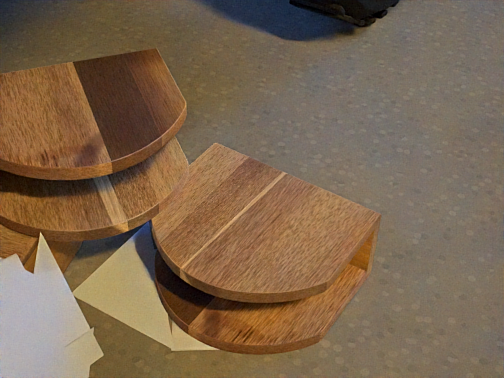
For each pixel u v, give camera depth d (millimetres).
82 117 586
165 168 634
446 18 984
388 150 789
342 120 822
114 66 638
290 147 786
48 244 609
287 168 762
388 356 607
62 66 635
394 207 729
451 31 962
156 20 950
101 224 584
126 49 901
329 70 888
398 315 636
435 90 869
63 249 638
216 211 616
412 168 771
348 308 639
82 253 670
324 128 811
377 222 624
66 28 928
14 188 610
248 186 639
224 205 621
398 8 997
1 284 532
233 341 595
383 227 709
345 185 748
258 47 917
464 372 599
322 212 621
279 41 928
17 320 532
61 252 635
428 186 752
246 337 599
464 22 979
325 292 635
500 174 770
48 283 567
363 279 653
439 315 638
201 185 637
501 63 915
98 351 580
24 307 541
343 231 607
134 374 585
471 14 994
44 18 942
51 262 577
